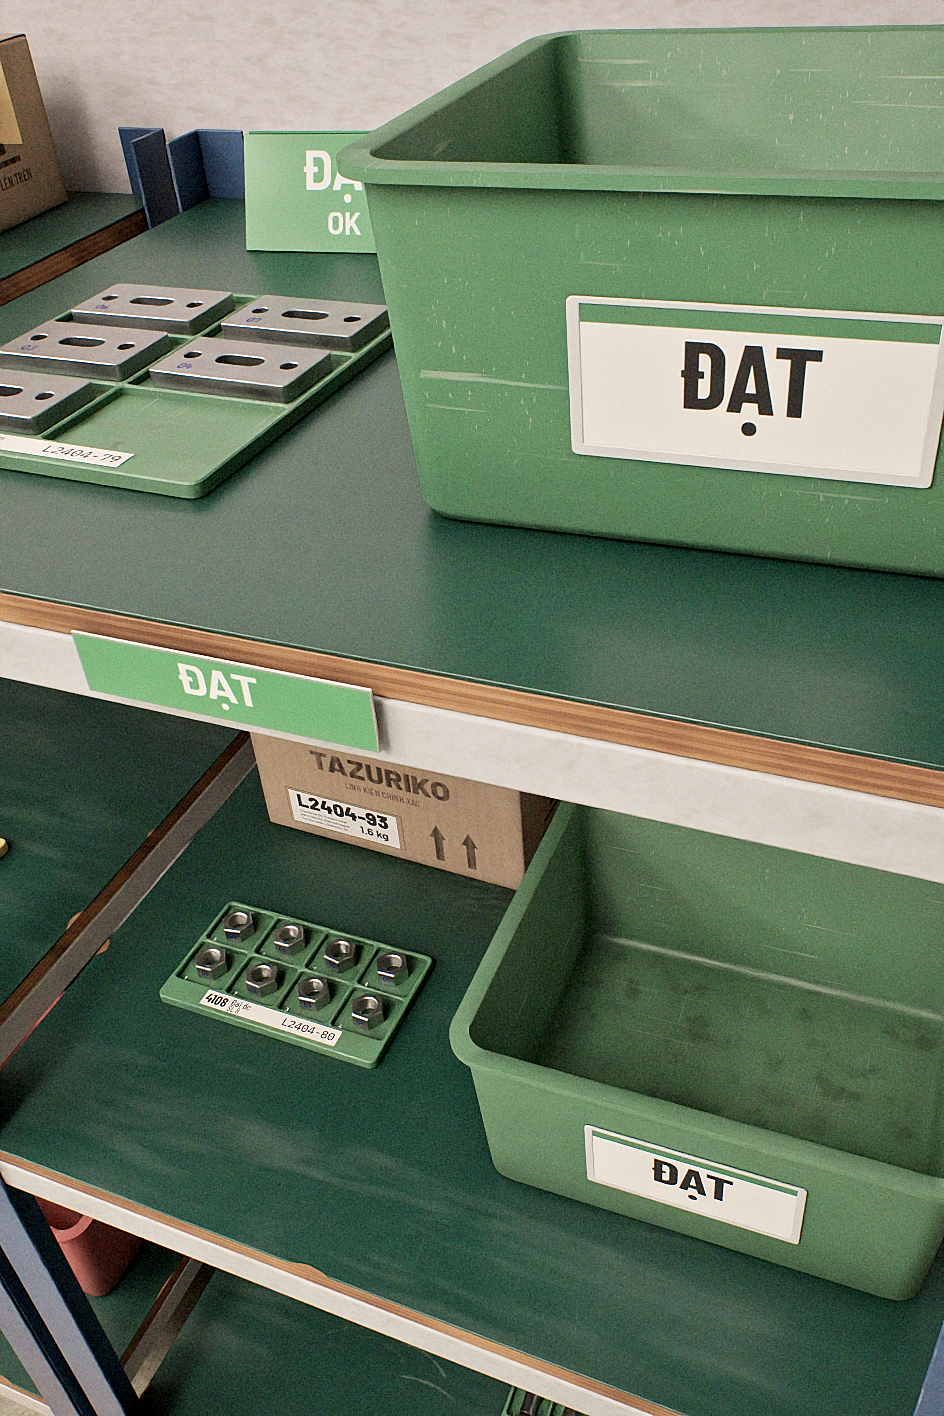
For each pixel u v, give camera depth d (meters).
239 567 0.414
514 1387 0.975
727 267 0.337
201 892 0.873
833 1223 0.582
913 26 0.461
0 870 0.905
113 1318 1.052
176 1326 1.185
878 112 0.474
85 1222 0.993
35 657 0.427
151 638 0.399
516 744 0.362
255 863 0.893
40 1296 0.832
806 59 0.473
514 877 0.844
